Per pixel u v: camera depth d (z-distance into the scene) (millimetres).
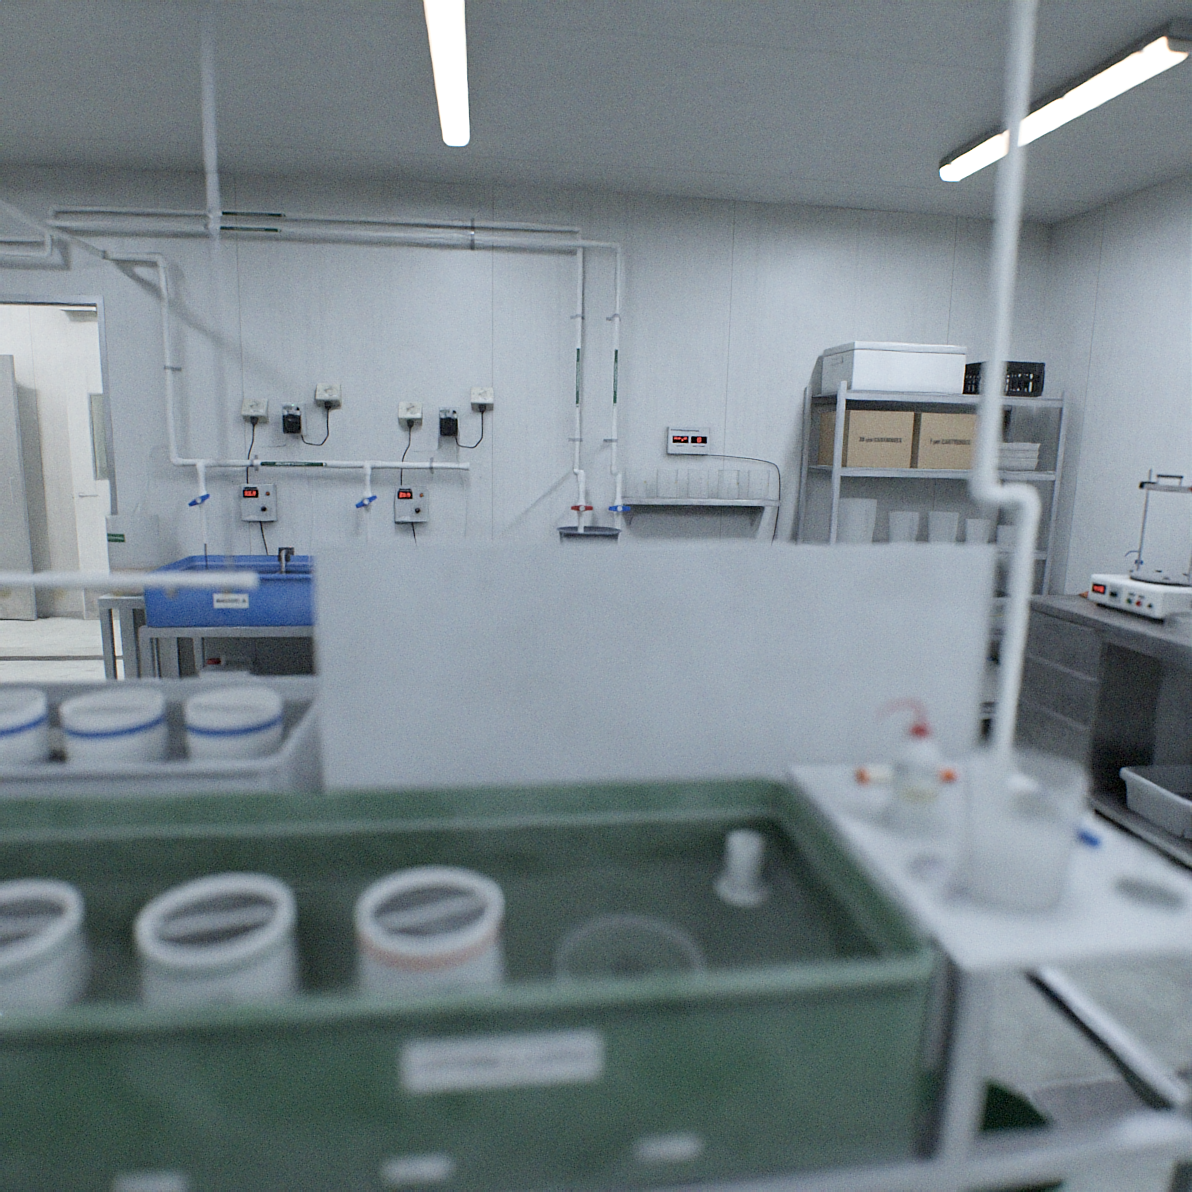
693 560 1554
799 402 4337
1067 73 2598
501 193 3970
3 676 5072
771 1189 1008
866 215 4207
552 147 3426
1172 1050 2051
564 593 1534
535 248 4035
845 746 1663
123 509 4008
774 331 4254
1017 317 4404
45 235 3642
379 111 3069
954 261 4307
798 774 1549
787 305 4239
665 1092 980
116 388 3906
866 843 1280
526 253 4034
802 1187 1013
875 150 3359
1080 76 2592
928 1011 1014
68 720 1739
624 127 3190
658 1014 959
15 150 3485
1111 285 3922
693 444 4260
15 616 6609
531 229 4017
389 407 4082
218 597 3432
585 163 3617
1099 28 2306
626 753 1606
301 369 3999
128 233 3793
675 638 1577
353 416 4068
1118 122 2966
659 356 4204
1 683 2001
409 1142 948
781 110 2986
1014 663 1626
